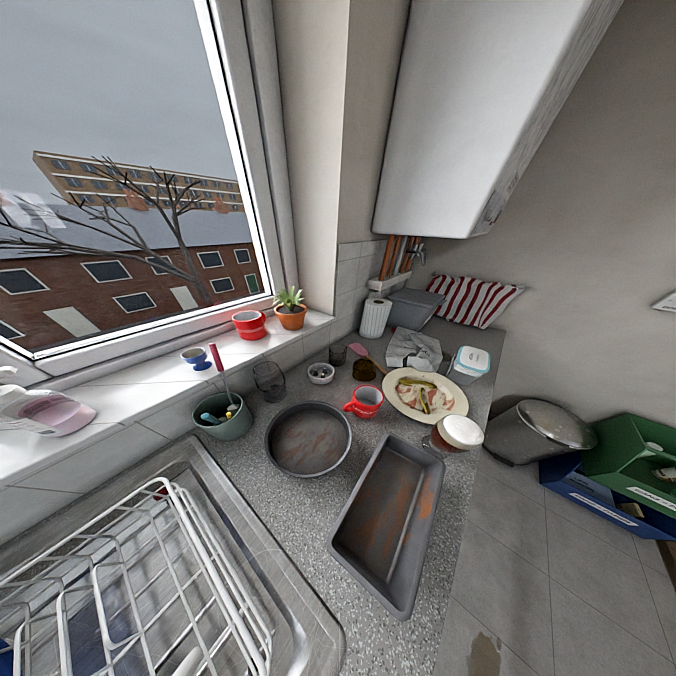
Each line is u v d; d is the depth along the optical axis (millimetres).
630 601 730
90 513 356
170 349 524
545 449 938
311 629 260
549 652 640
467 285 944
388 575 301
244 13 335
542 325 903
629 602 728
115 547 322
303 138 443
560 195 668
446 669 612
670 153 525
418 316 867
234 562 312
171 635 257
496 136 382
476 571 785
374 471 425
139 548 311
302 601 279
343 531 342
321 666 239
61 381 397
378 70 381
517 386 1136
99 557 314
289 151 480
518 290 849
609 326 777
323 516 361
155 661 242
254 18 337
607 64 508
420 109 421
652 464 918
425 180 483
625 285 695
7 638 253
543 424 923
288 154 485
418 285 1143
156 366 475
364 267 722
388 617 270
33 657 242
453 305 1028
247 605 277
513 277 866
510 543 856
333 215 507
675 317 671
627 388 851
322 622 264
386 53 375
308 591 286
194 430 499
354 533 341
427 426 523
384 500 382
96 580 244
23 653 244
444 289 1010
